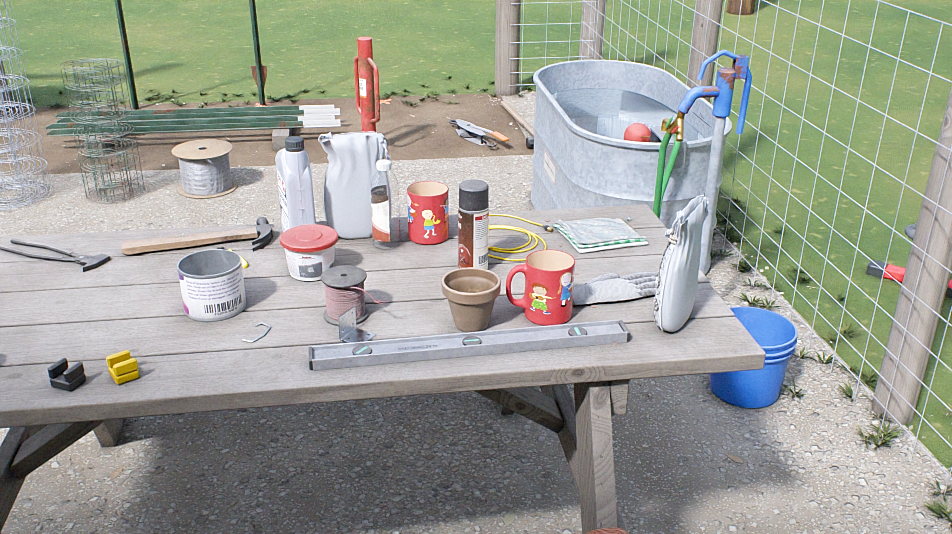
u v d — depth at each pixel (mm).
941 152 2453
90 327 1789
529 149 5005
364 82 4776
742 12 8260
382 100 5821
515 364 1676
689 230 1675
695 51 4095
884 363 2769
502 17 5729
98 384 1613
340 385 1618
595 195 3440
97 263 2017
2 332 1771
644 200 3357
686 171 3334
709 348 1731
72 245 2121
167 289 1929
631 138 3618
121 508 2426
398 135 5206
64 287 1936
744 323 2962
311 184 2030
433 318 1826
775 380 2807
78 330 1778
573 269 1774
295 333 1771
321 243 1928
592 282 1943
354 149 2062
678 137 2903
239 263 1815
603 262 2056
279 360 1684
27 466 1975
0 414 1547
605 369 1683
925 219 2535
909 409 2766
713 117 3641
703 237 3117
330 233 1973
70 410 1563
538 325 1804
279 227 2220
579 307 1870
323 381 1623
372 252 2096
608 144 3320
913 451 2607
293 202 2032
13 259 2055
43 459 1973
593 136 3343
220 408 1603
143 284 1956
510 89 5924
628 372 1693
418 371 1654
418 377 1637
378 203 2053
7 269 2009
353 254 2086
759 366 1729
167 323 1803
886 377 2762
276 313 1841
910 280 2617
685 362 1701
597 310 1860
